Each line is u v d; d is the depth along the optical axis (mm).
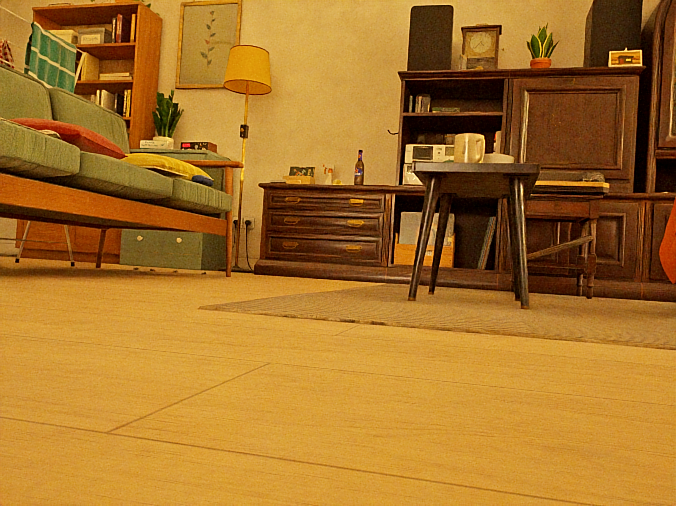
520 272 1568
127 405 361
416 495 245
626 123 3211
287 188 3626
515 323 1079
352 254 3517
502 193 1978
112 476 246
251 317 951
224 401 385
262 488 243
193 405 370
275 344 662
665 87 3196
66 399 366
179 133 4379
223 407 370
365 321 954
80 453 271
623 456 318
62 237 4224
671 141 3181
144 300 1159
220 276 2884
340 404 397
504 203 3316
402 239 3521
